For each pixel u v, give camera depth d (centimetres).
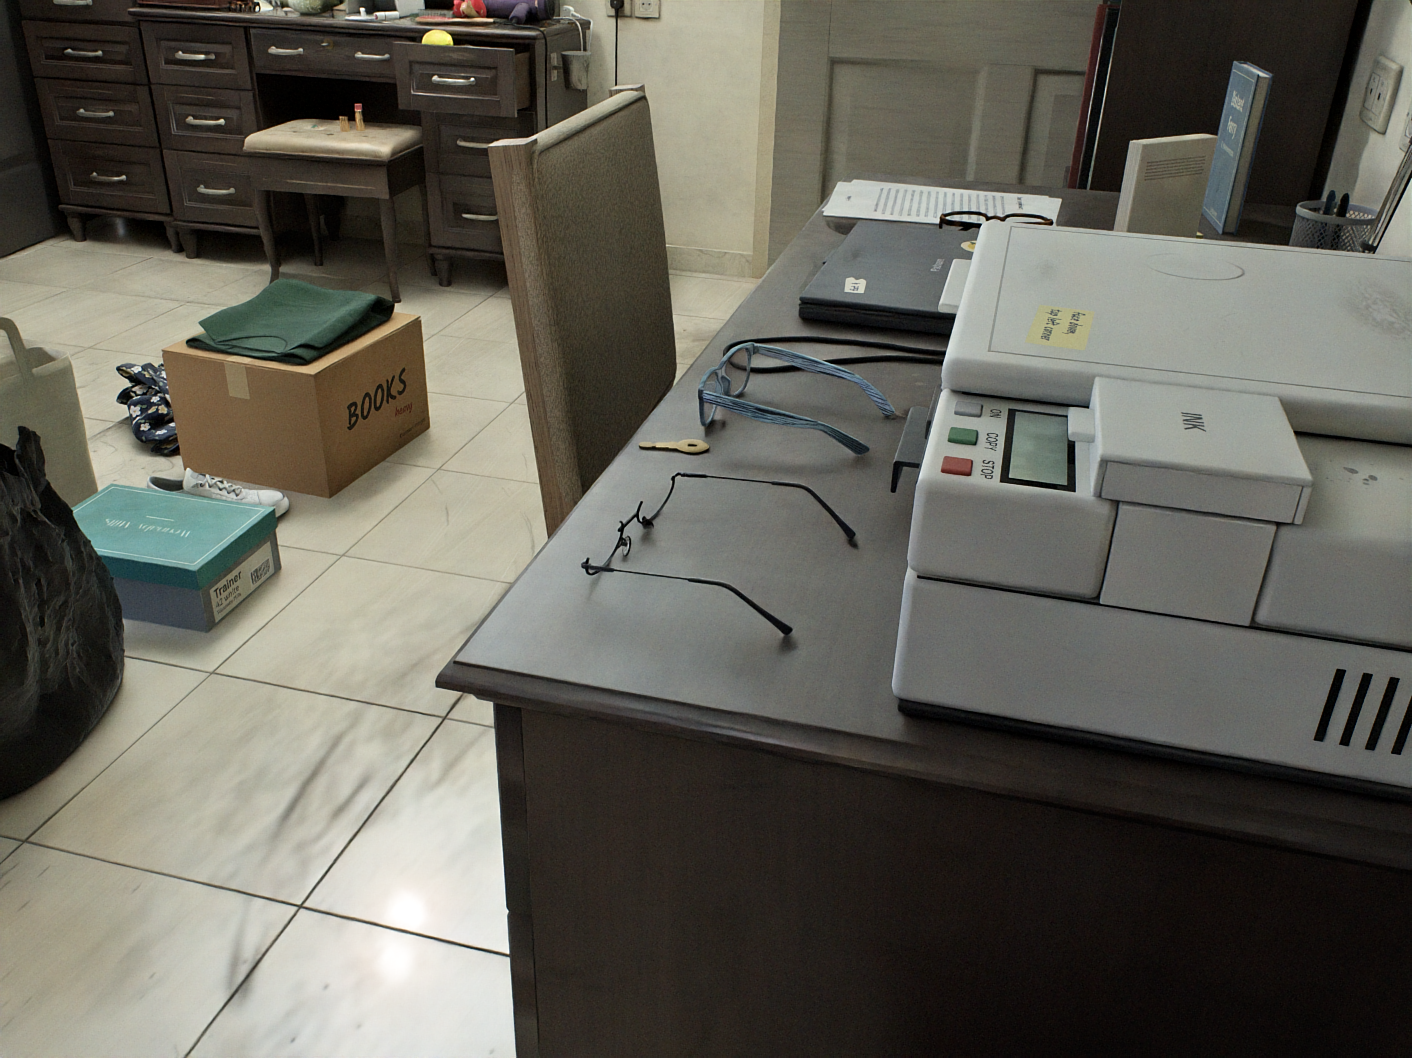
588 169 117.0
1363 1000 61.4
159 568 198.1
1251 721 56.6
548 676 64.2
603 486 84.7
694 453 90.0
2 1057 129.2
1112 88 173.6
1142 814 57.5
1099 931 63.8
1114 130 176.0
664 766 66.4
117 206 401.5
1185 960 63.2
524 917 75.3
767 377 104.6
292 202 392.4
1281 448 53.9
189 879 152.9
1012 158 258.2
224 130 373.9
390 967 141.4
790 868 67.4
